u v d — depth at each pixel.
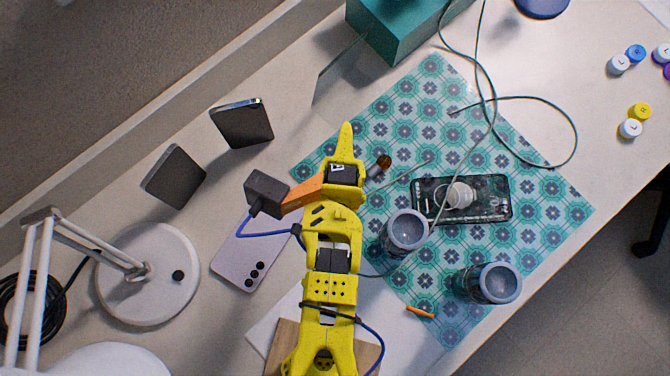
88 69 0.522
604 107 0.749
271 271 0.686
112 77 0.559
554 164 0.727
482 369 1.382
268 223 0.692
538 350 1.396
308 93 0.748
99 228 0.697
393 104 0.743
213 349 0.662
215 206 0.706
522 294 0.684
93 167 0.645
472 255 0.692
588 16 0.784
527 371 1.383
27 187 0.609
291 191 0.459
